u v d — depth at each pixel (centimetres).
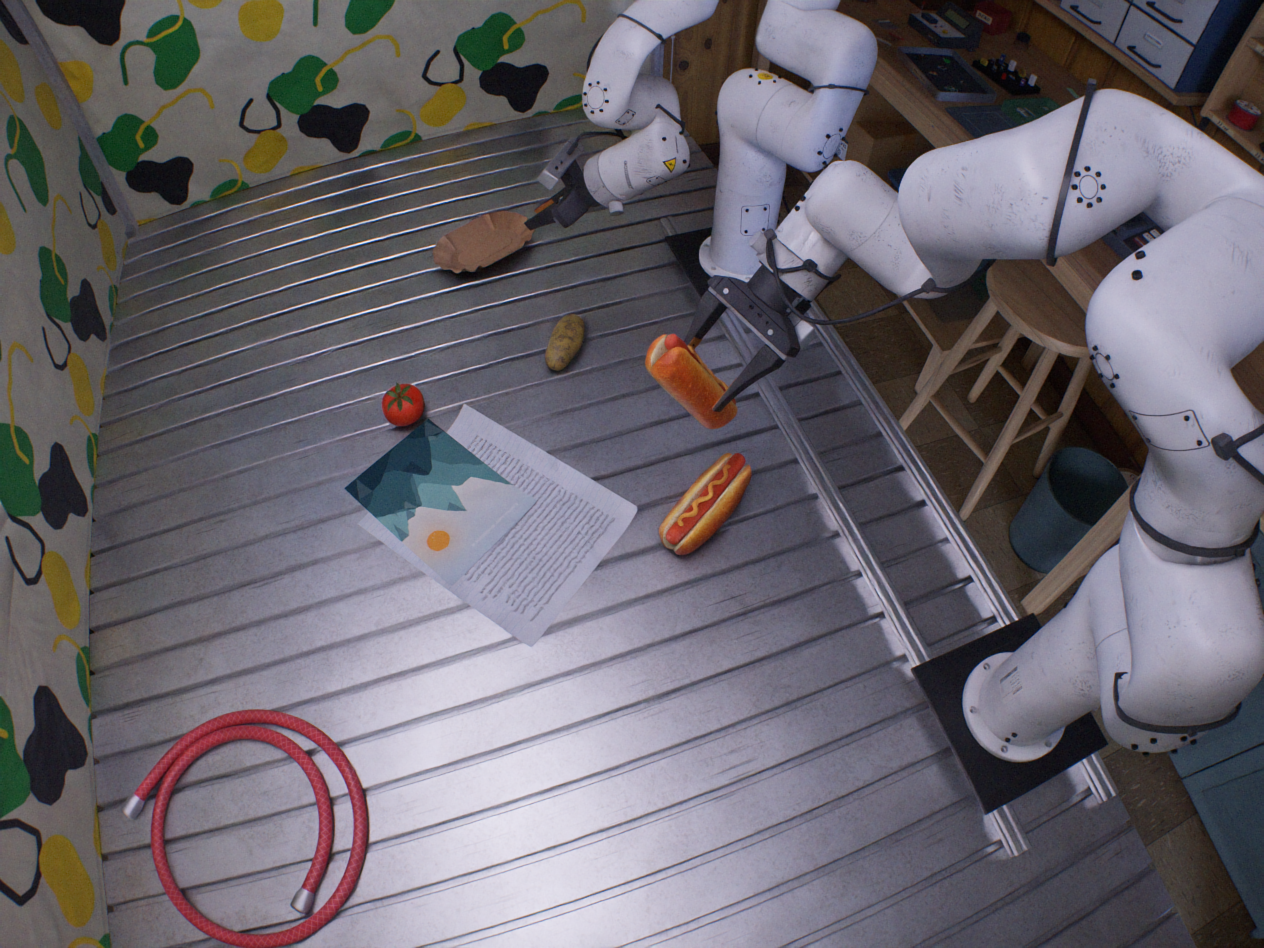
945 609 87.5
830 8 82.1
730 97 91.1
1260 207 33.6
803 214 72.1
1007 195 40.2
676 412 102.5
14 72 85.1
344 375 105.5
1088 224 39.5
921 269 65.1
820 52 81.0
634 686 81.8
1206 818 135.2
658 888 70.2
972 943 66.6
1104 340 35.2
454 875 70.0
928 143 209.7
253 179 130.3
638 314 112.5
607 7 129.1
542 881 70.2
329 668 81.4
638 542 91.5
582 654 83.6
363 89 125.2
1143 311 33.1
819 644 84.9
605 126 89.9
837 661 83.8
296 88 119.5
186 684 79.1
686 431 100.8
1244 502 36.0
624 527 92.4
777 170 99.0
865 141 205.4
